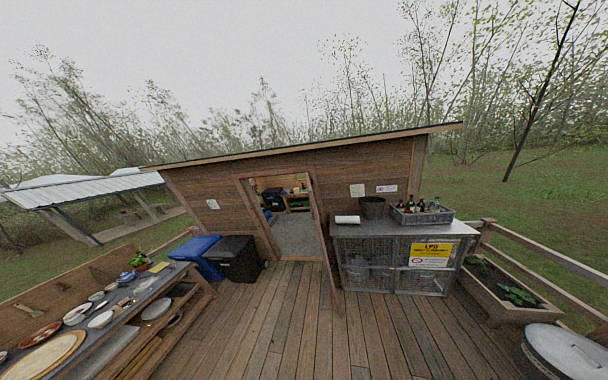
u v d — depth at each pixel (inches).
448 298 64.45
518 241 55.29
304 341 56.44
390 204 61.55
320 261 95.37
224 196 80.08
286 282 83.25
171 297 65.28
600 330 38.88
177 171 76.54
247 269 78.71
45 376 34.21
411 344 51.74
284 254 106.50
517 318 46.78
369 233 52.68
